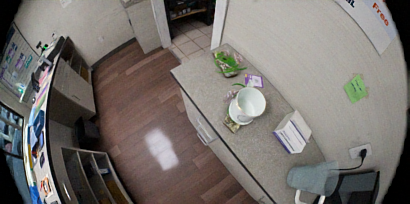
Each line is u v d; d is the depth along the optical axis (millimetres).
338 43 151
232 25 482
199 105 429
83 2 653
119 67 1619
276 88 480
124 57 1717
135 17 1135
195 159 1135
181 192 970
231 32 517
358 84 129
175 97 1427
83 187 434
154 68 1610
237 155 357
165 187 981
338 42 150
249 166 340
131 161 1067
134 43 1876
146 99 1399
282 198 275
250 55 510
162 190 962
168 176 1038
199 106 427
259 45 432
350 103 174
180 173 1062
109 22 1246
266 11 304
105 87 1452
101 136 1142
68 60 907
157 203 884
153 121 1287
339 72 187
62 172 281
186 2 1417
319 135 343
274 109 433
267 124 405
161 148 1164
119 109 1320
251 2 323
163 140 1203
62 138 672
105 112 1286
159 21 1325
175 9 1625
